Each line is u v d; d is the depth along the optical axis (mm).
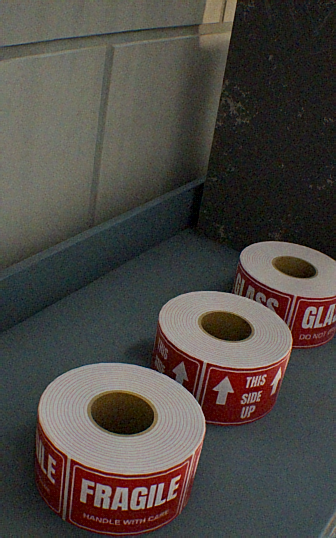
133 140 692
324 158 651
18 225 588
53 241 640
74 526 392
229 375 469
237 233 733
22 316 566
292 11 620
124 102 653
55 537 383
